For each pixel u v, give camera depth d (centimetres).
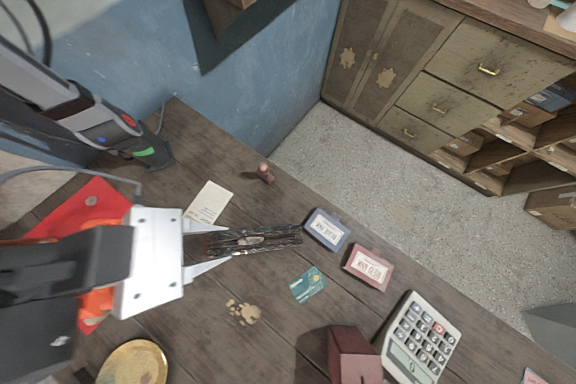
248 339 31.9
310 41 88.4
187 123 45.7
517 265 118.7
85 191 39.5
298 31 76.0
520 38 65.1
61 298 11.8
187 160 42.5
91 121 26.9
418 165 140.0
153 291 16.3
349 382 23.8
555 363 32.0
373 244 37.6
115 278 10.0
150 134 38.7
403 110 114.8
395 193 132.3
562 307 108.3
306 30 80.2
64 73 30.8
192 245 36.6
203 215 38.5
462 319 33.7
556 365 31.9
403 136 130.4
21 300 10.9
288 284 34.8
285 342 32.0
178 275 18.6
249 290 34.4
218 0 38.1
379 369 24.3
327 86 135.5
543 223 128.1
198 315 32.9
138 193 20.1
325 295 34.4
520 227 126.7
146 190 40.0
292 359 31.2
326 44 104.4
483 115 90.7
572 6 59.1
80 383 28.2
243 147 44.0
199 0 40.4
